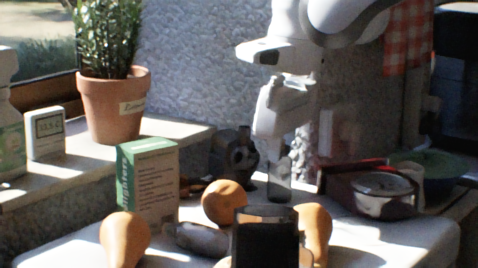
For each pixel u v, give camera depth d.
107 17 1.316
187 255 1.089
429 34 1.560
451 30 1.798
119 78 1.363
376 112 1.579
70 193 1.256
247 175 1.324
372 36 1.165
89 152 1.338
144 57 1.585
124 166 1.127
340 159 1.487
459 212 1.467
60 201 1.242
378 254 1.097
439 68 1.842
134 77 1.417
